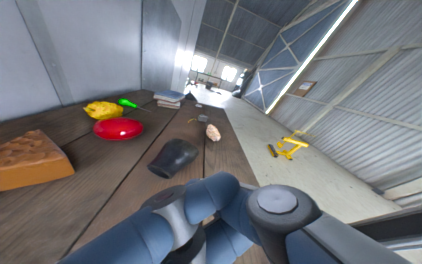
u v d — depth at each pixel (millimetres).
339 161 1992
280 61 4403
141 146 305
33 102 336
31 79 317
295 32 4092
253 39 5752
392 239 359
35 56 311
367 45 2132
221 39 5916
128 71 694
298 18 4434
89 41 429
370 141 1724
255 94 5497
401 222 357
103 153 254
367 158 1707
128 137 309
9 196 155
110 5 460
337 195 1209
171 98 573
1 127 241
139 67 790
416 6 1724
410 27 1714
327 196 1150
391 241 360
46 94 359
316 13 3410
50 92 367
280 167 1382
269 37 5570
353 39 2395
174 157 226
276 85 4145
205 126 536
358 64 2176
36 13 287
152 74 995
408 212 353
